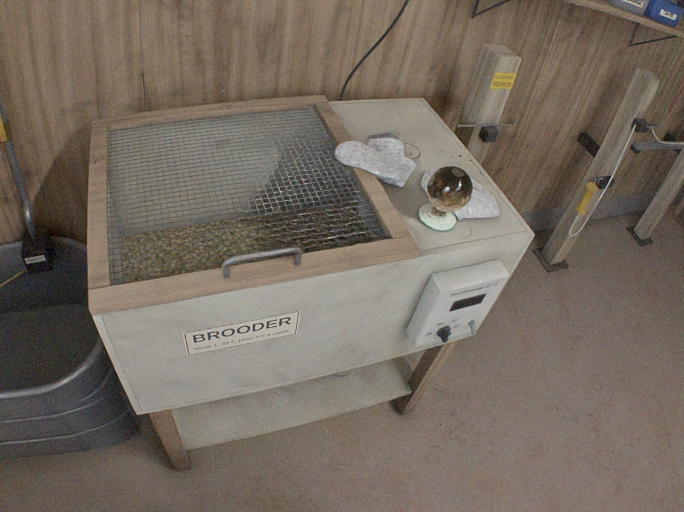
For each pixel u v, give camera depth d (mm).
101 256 713
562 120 1712
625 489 1381
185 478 1282
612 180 1695
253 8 1048
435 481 1382
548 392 1647
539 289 1990
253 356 893
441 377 1643
